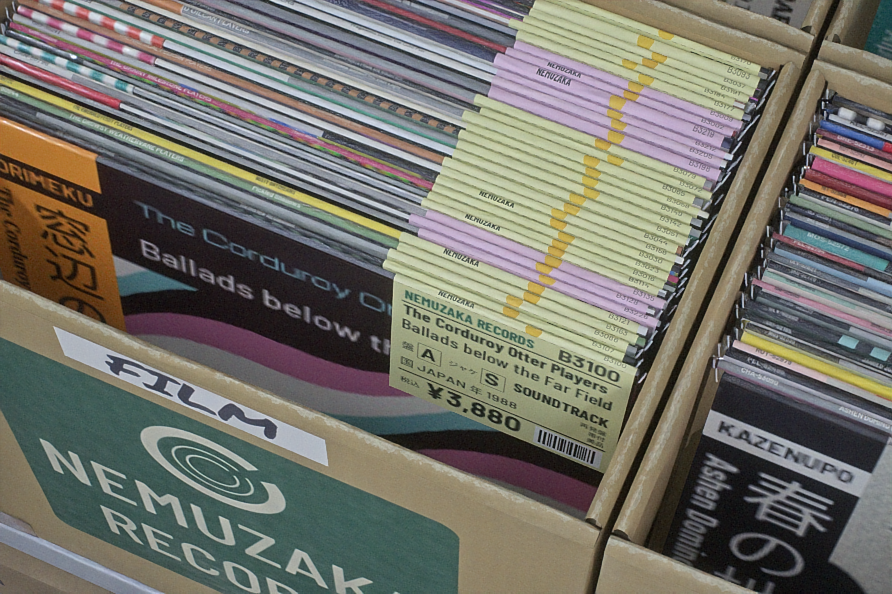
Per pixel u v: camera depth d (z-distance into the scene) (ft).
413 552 2.468
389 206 2.417
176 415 2.409
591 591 2.429
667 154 2.465
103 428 2.586
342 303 2.474
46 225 2.659
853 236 2.403
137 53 2.541
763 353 2.318
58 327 2.324
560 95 2.515
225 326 2.667
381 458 2.224
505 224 2.411
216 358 2.758
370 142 2.470
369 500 2.367
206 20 2.572
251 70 2.538
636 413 2.238
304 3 2.594
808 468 2.374
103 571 3.281
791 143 2.430
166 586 3.199
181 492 2.688
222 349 2.727
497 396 2.489
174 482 2.660
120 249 2.621
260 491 2.525
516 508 2.183
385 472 2.254
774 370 2.307
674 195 2.433
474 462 2.666
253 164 2.452
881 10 2.818
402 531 2.414
